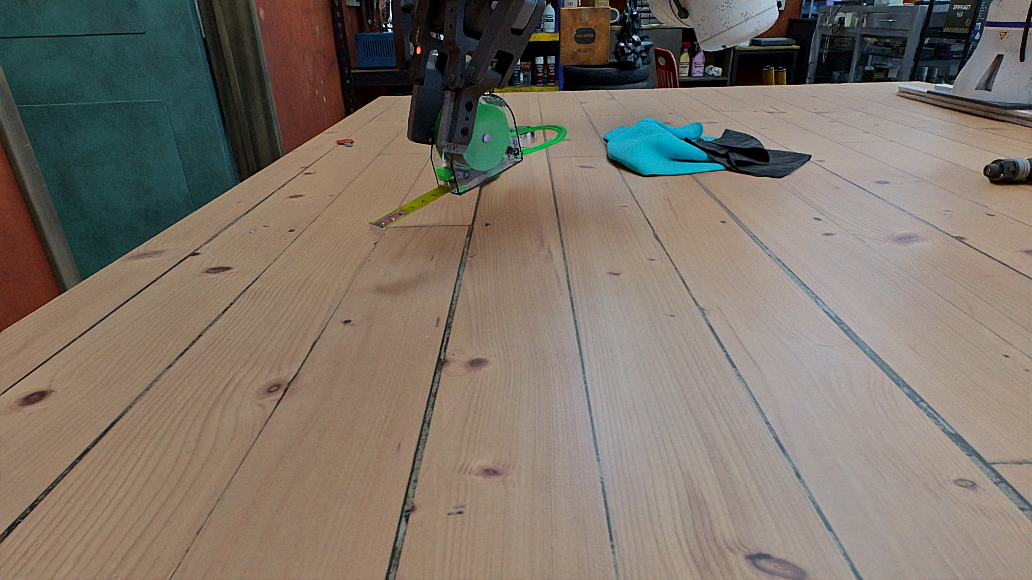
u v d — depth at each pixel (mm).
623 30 3005
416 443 281
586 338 365
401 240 531
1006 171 624
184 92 1543
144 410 311
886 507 238
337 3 2243
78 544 233
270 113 1613
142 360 357
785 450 270
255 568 220
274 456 276
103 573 220
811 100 1194
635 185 671
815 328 369
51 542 234
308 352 360
